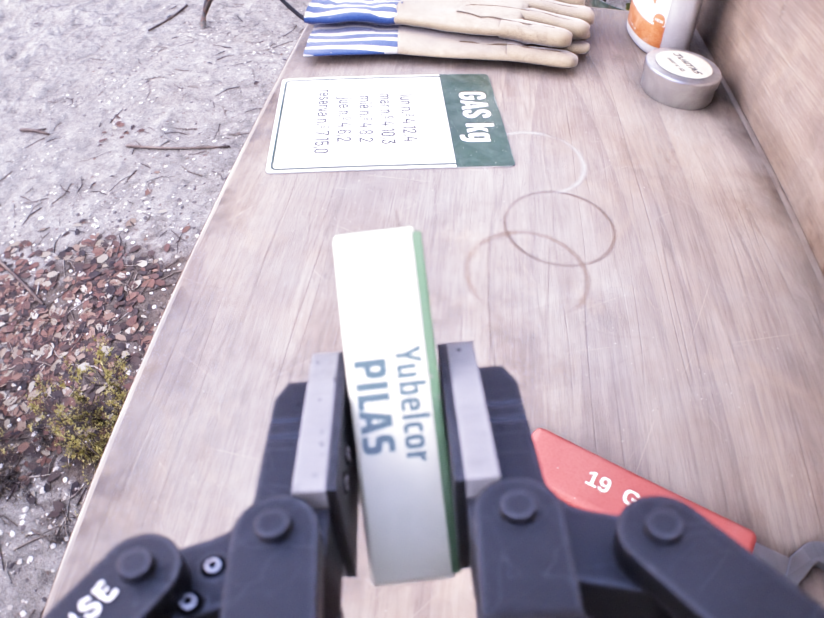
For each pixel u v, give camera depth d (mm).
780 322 334
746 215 397
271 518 82
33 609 856
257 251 366
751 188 417
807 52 381
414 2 541
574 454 269
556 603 69
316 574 75
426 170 420
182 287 346
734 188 416
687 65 484
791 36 402
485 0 541
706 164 434
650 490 257
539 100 485
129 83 1923
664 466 275
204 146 1663
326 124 455
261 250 366
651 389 304
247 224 382
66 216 1478
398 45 515
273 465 99
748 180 423
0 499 978
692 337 326
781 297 347
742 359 317
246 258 362
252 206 393
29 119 1792
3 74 2008
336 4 539
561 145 444
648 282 353
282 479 96
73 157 1648
